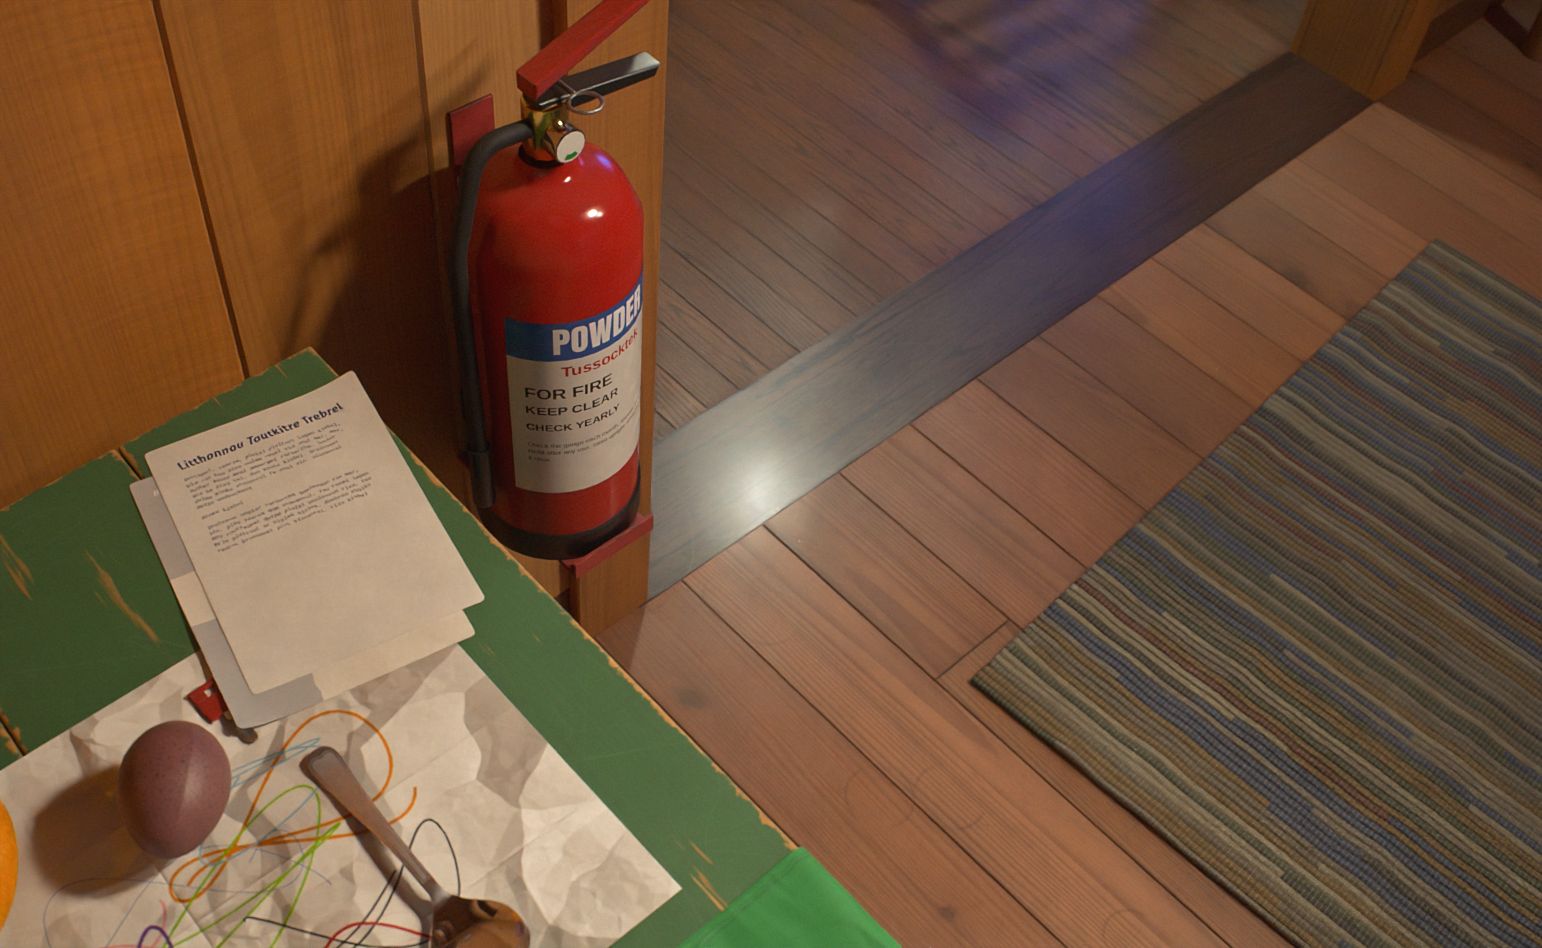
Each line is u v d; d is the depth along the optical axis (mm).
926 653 1845
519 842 834
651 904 816
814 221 2340
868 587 1903
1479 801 1755
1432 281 2346
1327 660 1872
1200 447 2096
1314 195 2477
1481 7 2840
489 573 949
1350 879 1676
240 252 1102
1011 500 2010
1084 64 2666
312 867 815
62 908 788
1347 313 2297
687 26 2651
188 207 1044
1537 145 2624
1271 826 1717
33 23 878
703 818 852
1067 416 2115
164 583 926
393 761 860
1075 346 2206
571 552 1365
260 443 1001
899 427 2078
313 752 855
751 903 821
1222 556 1967
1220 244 2378
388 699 886
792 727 1766
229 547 946
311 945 787
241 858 815
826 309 2217
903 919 1623
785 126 2487
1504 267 2398
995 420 2100
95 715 863
